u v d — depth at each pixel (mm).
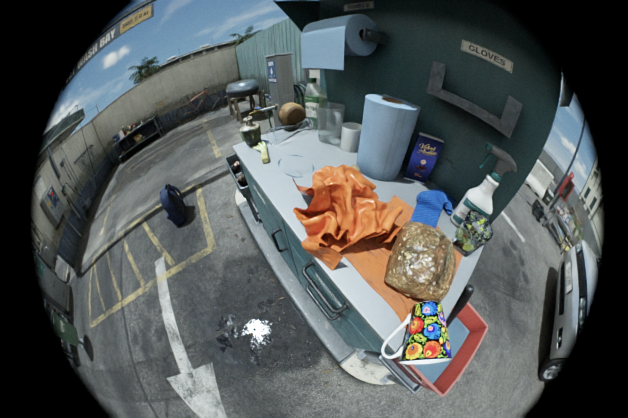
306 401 694
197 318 1004
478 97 244
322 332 888
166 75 2900
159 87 3018
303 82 1055
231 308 1087
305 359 889
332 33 317
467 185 405
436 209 415
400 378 454
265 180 520
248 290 1185
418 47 282
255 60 3168
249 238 1480
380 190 488
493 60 136
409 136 406
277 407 652
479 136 303
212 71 3894
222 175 2098
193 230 1529
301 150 633
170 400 475
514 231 1442
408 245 291
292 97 1037
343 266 344
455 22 133
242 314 1067
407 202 458
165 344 804
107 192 2215
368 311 285
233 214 1659
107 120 2124
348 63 511
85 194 1638
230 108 3609
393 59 372
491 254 1279
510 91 151
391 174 497
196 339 897
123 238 1418
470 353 334
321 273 422
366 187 413
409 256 276
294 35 1805
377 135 413
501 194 310
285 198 468
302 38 403
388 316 276
